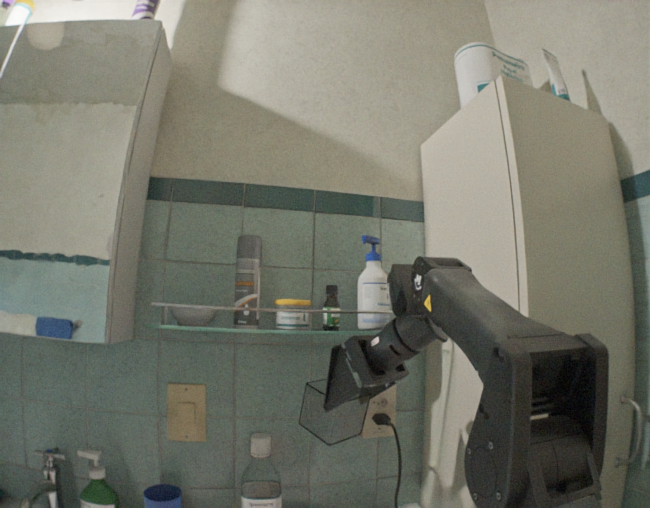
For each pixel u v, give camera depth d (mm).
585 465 186
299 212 760
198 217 705
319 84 837
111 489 518
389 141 857
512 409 189
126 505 565
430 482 685
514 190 533
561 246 528
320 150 807
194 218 702
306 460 675
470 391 602
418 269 437
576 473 184
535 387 232
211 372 661
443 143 756
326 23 877
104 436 582
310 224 762
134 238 621
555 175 552
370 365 491
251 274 626
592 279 539
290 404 689
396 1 958
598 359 201
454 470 610
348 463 695
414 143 875
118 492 567
